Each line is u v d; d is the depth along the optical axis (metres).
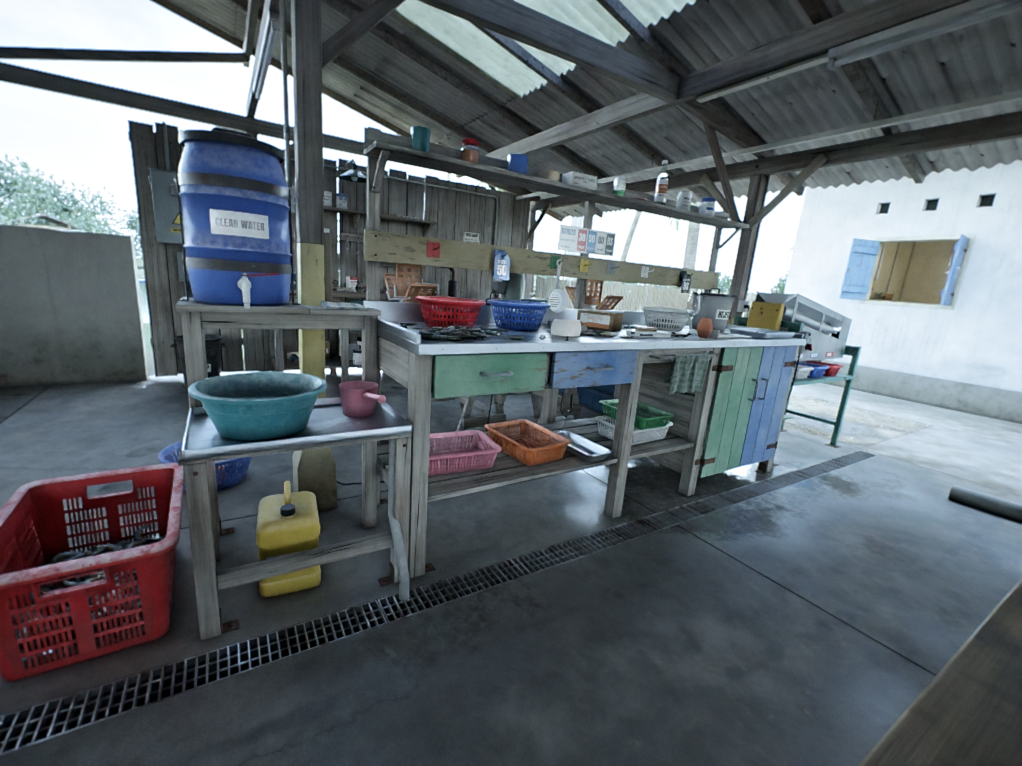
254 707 1.102
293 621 1.376
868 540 2.103
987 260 4.781
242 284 1.352
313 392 1.330
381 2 1.779
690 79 2.535
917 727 0.268
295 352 4.286
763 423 2.628
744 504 2.377
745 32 2.290
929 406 5.171
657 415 2.366
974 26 1.908
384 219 4.575
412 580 1.600
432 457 1.704
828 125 2.762
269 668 1.211
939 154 2.743
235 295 1.437
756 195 3.181
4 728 1.049
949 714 0.278
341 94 4.336
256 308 1.462
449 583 1.599
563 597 1.569
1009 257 4.646
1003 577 1.885
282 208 1.497
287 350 4.387
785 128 2.907
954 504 2.569
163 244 3.711
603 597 1.584
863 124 2.433
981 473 3.105
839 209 5.887
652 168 3.616
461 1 1.877
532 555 1.800
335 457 2.589
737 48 2.399
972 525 2.329
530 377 1.656
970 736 0.265
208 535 1.227
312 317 1.612
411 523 1.556
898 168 2.997
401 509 1.522
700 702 1.204
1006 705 0.288
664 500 2.356
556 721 1.123
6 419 2.793
